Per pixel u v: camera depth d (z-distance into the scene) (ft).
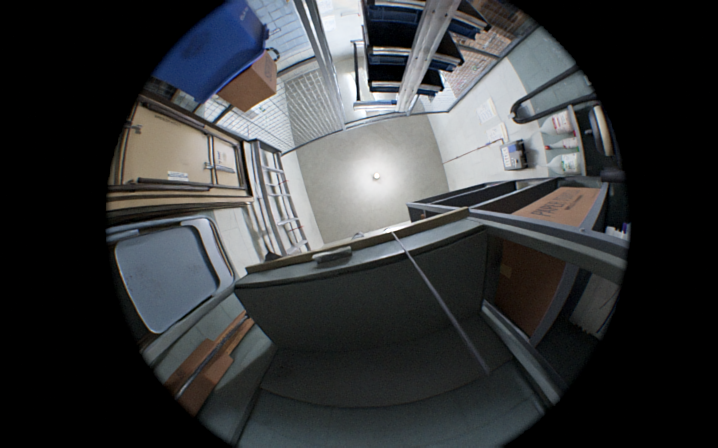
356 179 7.140
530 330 0.584
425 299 1.080
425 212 2.998
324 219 7.582
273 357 1.127
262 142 3.142
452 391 0.552
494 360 0.581
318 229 7.689
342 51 4.646
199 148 1.200
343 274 1.085
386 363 1.010
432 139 6.619
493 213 1.089
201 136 1.195
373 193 7.292
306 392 0.715
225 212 2.207
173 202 0.783
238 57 0.477
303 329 1.188
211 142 1.466
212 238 1.482
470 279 1.048
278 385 0.743
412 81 1.243
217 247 1.706
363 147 6.780
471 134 4.014
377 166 6.996
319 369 1.018
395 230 1.360
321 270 1.087
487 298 1.391
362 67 5.568
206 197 1.409
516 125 2.060
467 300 1.106
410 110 4.309
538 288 0.602
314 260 1.388
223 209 2.159
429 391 0.595
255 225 3.145
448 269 1.017
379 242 1.384
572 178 0.982
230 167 2.061
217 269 1.414
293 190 5.837
